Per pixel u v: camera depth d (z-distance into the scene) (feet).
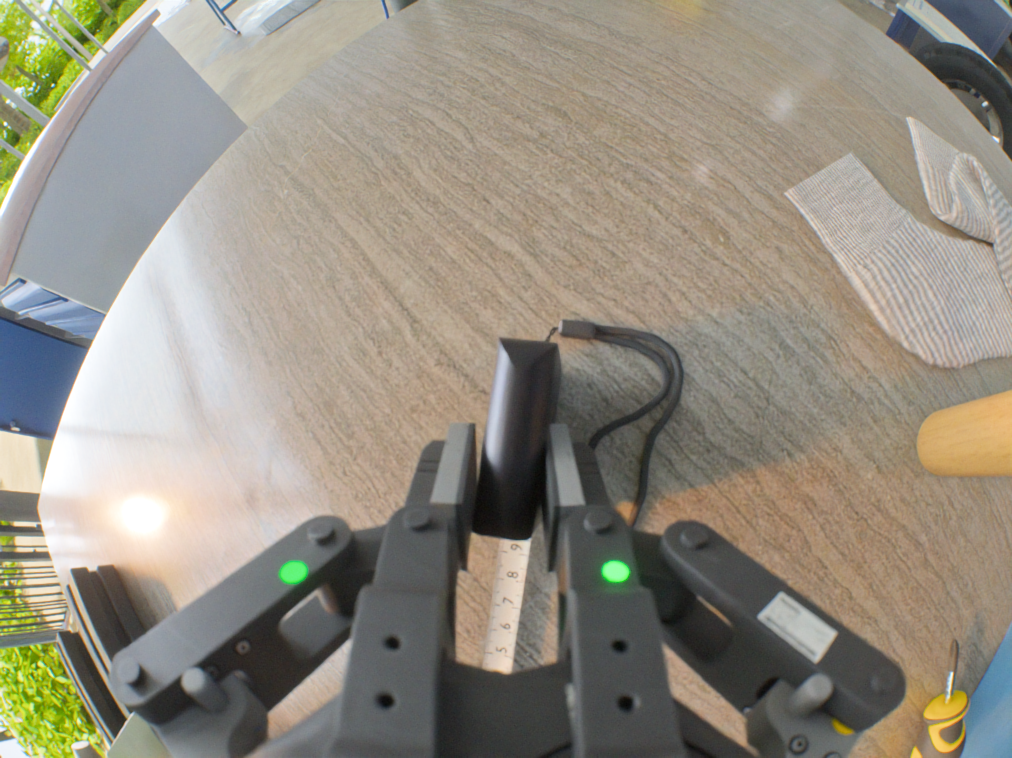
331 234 0.563
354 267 0.544
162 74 1.362
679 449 0.442
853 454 0.406
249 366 0.539
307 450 0.500
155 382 0.572
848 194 0.456
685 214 0.496
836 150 0.487
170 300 0.603
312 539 0.217
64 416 0.628
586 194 0.519
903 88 0.498
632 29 0.587
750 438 0.432
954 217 0.393
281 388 0.523
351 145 0.600
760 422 0.434
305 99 0.659
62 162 0.910
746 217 0.484
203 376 0.552
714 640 0.221
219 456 0.519
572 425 0.463
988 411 0.244
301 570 0.196
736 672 0.181
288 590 0.182
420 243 0.536
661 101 0.540
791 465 0.418
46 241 0.956
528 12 0.630
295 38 5.135
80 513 0.560
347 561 0.223
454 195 0.545
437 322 0.509
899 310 0.412
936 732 0.208
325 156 0.604
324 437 0.500
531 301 0.498
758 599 0.184
